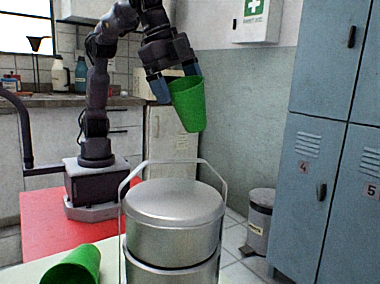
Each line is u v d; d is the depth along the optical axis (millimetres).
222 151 2403
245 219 2226
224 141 2368
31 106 1766
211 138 2509
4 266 1568
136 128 2252
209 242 357
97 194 969
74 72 2371
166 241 332
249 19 1833
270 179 2000
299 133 1318
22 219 946
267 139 1986
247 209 2222
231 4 2142
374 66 1034
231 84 2230
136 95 2433
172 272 342
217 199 382
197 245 344
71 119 1954
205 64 2474
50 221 944
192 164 2575
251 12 1813
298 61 1288
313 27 1212
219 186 2484
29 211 999
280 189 1445
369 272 1122
